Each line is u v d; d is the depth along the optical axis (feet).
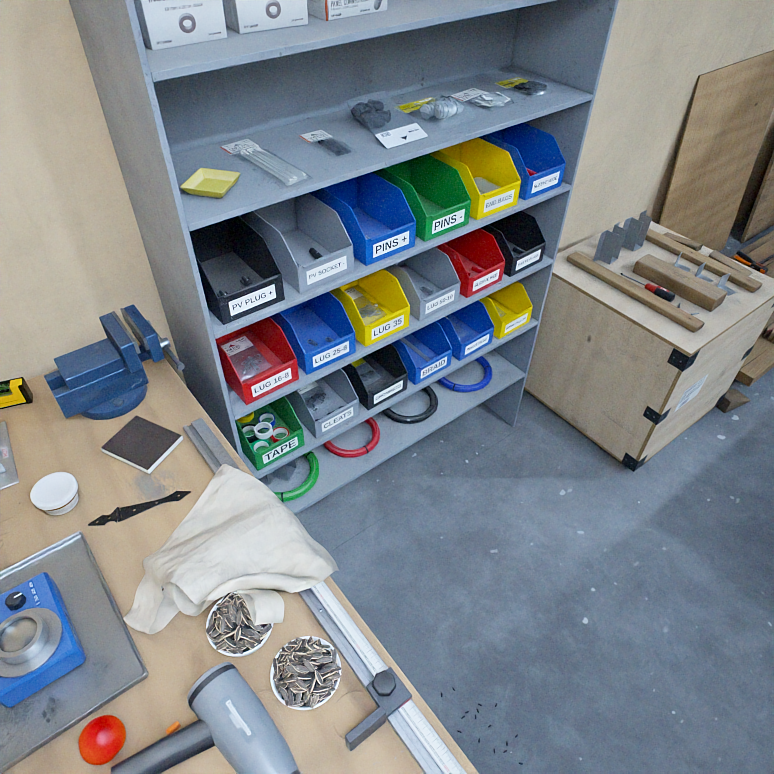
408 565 6.567
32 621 2.829
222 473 3.694
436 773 2.610
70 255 4.220
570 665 5.827
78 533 3.414
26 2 3.298
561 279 6.953
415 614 6.173
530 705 5.565
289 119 4.533
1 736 2.698
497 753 5.281
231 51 3.140
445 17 3.739
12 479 3.712
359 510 7.067
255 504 3.548
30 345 4.408
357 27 3.501
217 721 2.562
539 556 6.665
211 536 3.310
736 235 11.697
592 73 5.009
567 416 7.875
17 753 2.651
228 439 4.929
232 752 2.509
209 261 4.624
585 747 5.323
